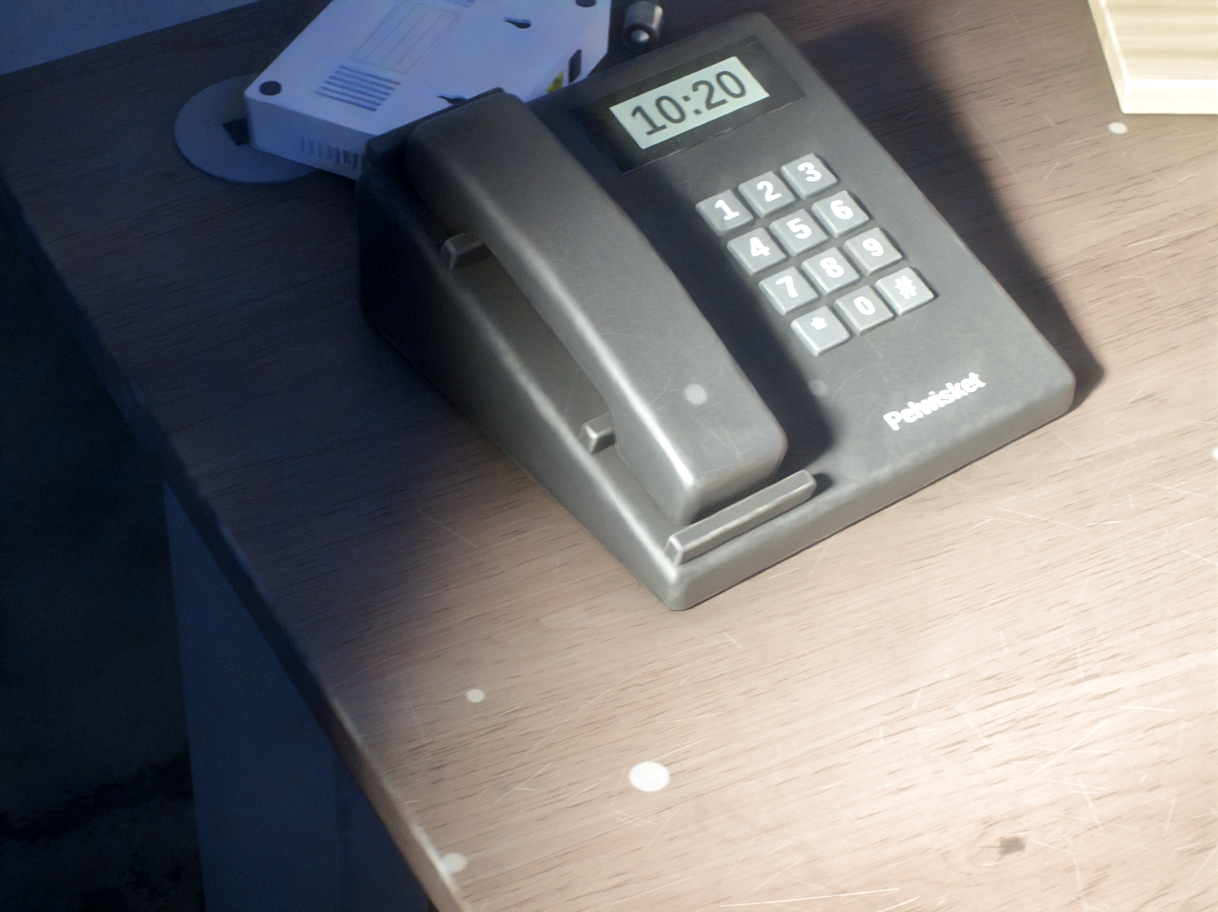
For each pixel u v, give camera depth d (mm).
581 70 1301
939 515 1119
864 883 992
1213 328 1200
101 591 1605
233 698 1332
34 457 1526
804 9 1354
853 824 1011
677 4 1355
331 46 1278
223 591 1291
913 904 986
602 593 1087
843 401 1121
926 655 1068
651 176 1163
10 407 1498
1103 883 994
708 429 1063
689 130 1179
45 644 1609
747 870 996
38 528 1556
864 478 1104
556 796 1017
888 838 1007
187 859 1769
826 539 1109
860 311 1141
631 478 1085
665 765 1028
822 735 1040
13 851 1694
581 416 1096
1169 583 1096
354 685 1052
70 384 1508
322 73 1263
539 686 1054
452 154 1110
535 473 1119
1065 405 1154
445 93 1255
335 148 1248
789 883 992
